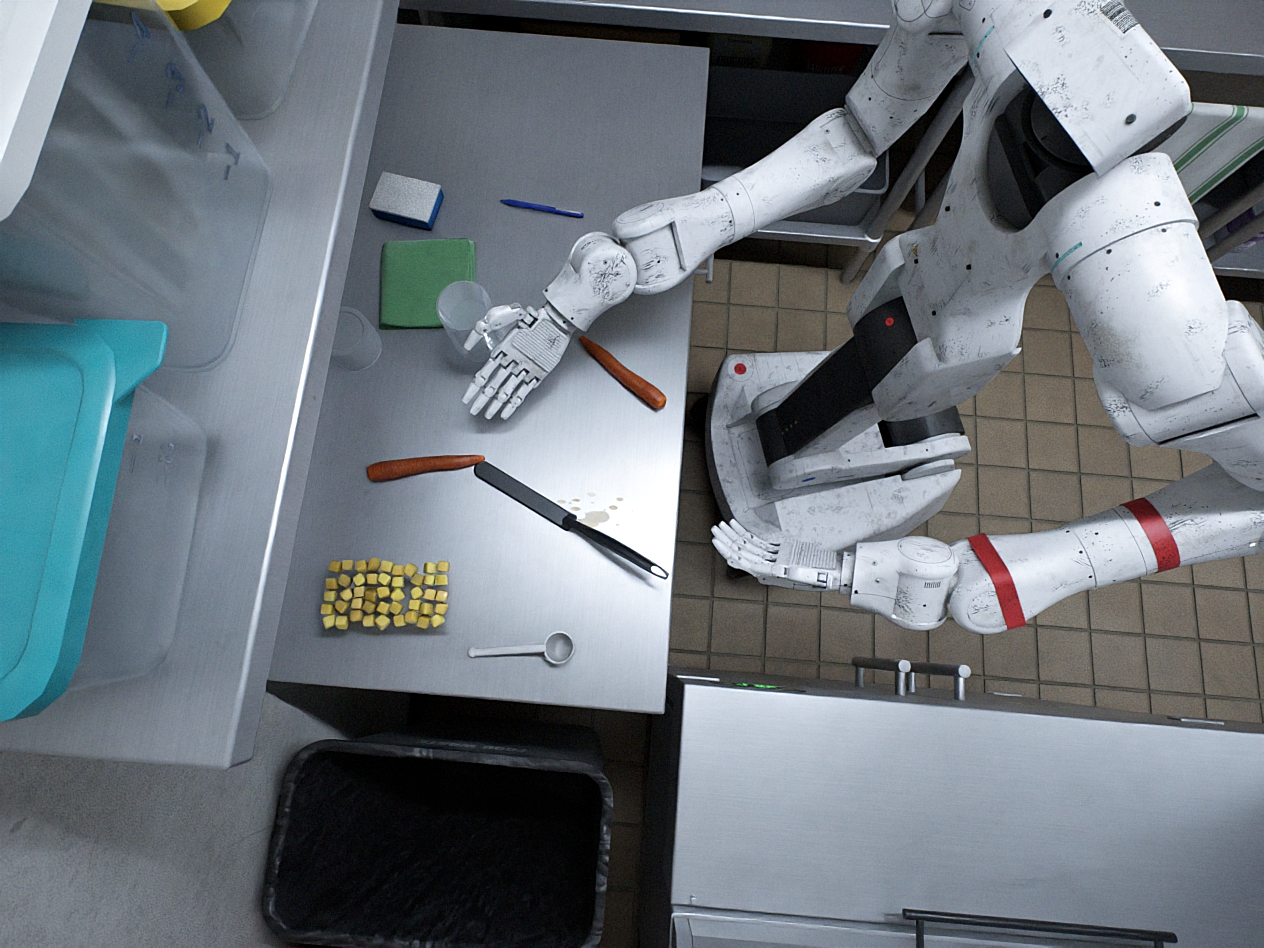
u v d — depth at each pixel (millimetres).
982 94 620
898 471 1555
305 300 458
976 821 898
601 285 839
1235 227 1772
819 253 2080
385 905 1078
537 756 1090
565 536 969
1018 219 623
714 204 856
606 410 1012
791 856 887
